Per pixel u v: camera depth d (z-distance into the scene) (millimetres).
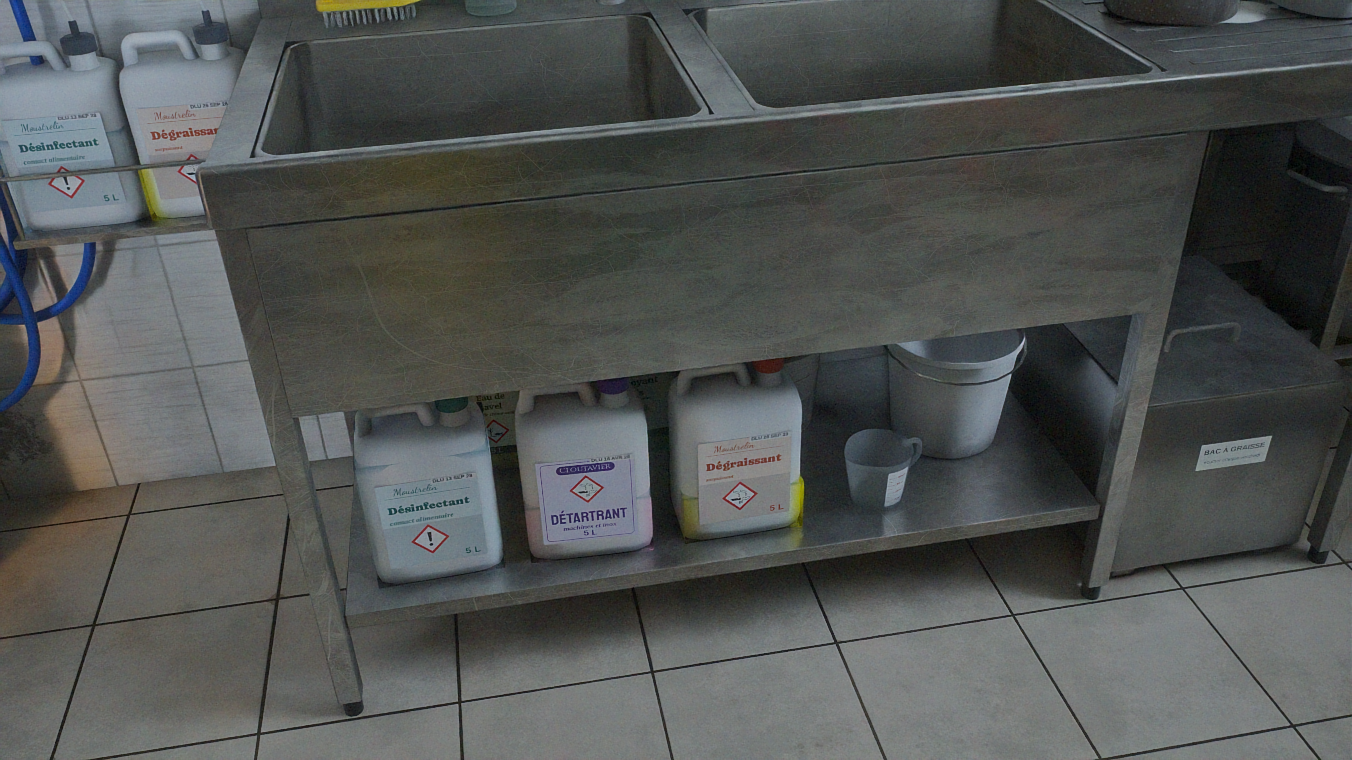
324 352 1451
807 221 1476
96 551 2157
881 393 2151
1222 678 1819
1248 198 2443
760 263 1495
